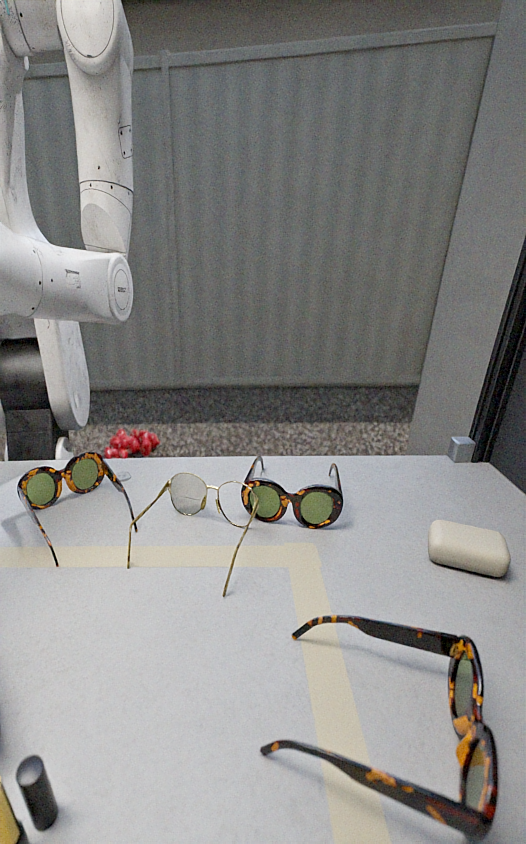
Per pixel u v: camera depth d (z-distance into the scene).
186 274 3.417
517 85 1.565
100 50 0.558
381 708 0.338
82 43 0.556
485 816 0.234
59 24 0.552
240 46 3.708
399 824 0.272
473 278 1.818
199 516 0.575
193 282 3.440
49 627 0.422
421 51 2.737
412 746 0.313
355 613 0.422
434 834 0.267
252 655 0.386
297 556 0.497
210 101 2.917
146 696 0.356
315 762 0.306
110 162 0.627
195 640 0.402
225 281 3.420
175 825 0.277
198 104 2.929
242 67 2.828
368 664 0.373
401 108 2.865
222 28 3.666
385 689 0.352
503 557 0.439
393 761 0.304
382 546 0.507
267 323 3.542
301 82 2.840
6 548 0.533
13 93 0.634
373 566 0.478
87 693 0.360
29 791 0.256
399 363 3.605
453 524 0.482
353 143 2.964
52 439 0.837
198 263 3.375
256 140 2.994
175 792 0.294
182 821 0.279
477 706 0.288
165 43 3.735
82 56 0.561
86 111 0.600
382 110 2.876
